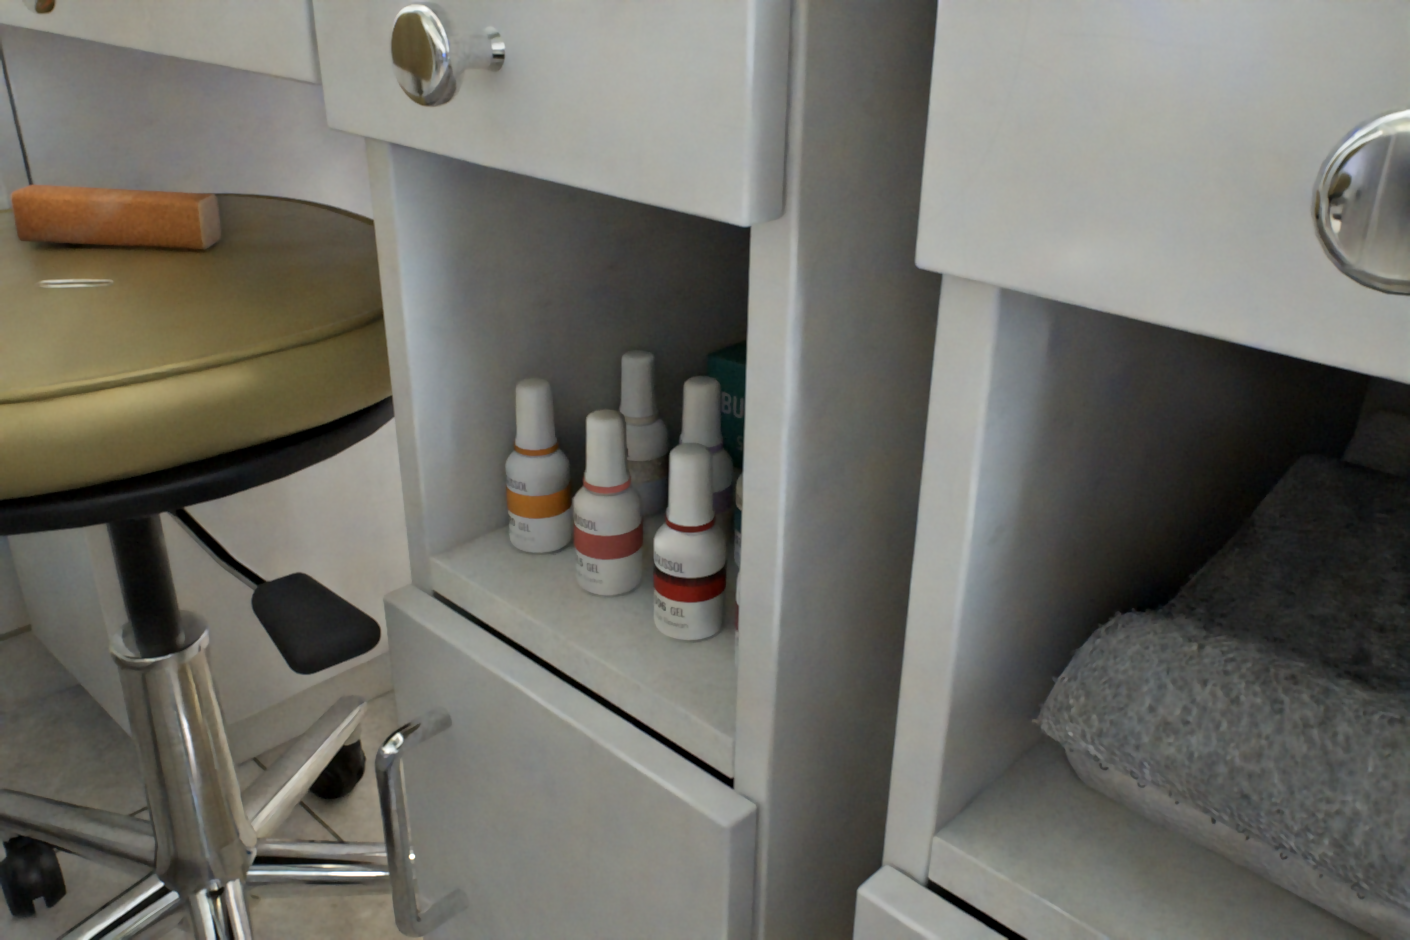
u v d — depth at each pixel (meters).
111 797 1.017
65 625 0.996
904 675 0.360
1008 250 0.272
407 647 0.553
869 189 0.358
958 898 0.407
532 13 0.361
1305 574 0.394
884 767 0.487
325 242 0.646
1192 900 0.349
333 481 1.013
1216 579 0.400
